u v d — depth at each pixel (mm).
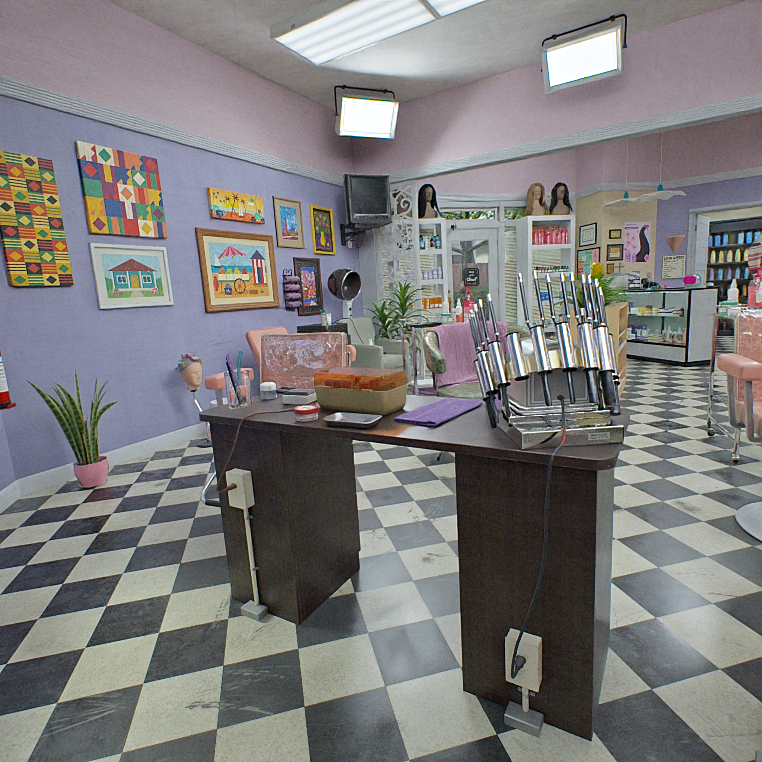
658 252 7535
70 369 3294
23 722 1352
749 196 6843
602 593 1263
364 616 1709
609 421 1149
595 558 1100
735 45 3979
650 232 7479
